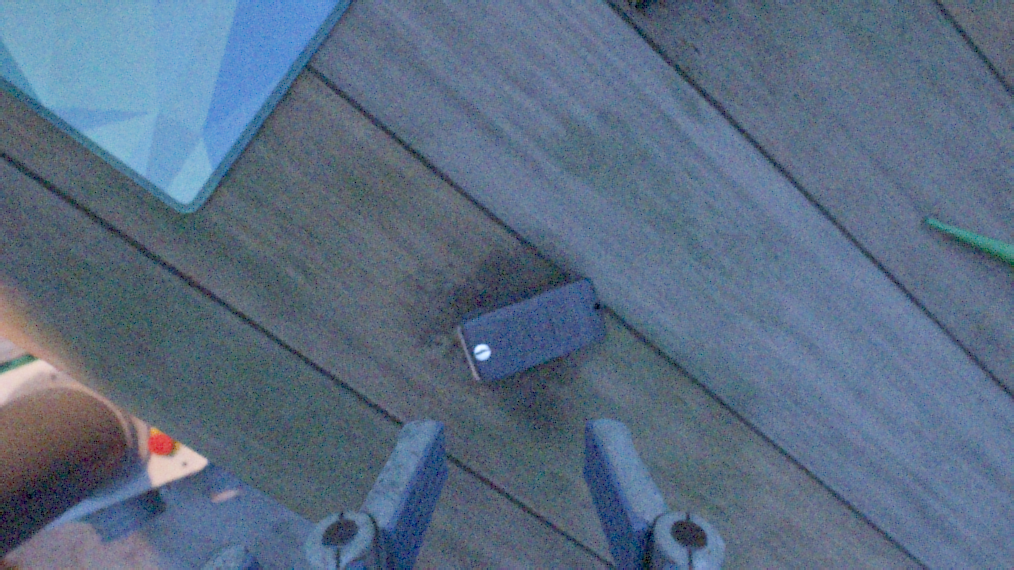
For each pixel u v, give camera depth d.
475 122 0.224
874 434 0.277
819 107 0.242
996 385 0.281
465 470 0.253
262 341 0.230
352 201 0.224
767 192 0.246
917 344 0.271
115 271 0.218
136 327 0.223
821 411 0.271
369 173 0.223
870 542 0.290
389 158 0.223
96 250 0.215
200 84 0.207
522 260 0.237
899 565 0.295
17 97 0.200
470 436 0.250
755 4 0.230
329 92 0.215
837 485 0.280
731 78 0.234
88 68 0.201
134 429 0.609
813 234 0.253
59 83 0.201
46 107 0.202
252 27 0.205
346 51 0.213
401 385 0.241
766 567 0.284
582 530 0.266
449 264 0.234
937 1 0.239
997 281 0.270
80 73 0.201
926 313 0.268
